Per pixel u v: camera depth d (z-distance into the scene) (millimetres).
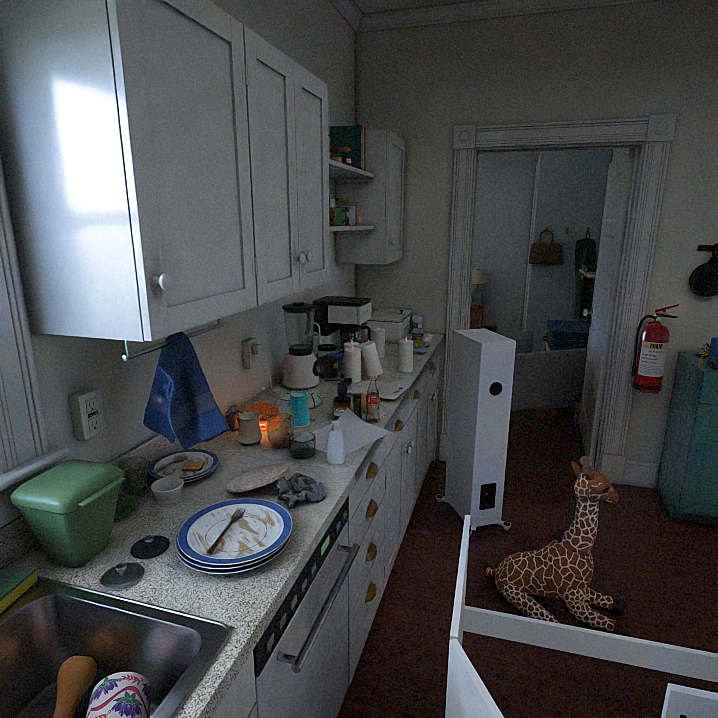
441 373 3460
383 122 3168
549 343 4706
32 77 973
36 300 1108
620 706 1774
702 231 2821
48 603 1016
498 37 2876
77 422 1260
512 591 2190
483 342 2478
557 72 2835
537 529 2793
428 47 2992
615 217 3276
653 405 3117
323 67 2637
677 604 2247
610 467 3259
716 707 911
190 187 1145
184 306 1145
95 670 1004
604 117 2823
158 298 1058
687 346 2983
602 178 4827
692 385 2738
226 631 924
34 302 1111
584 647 1461
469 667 972
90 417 1276
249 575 1075
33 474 1152
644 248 2910
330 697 1523
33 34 950
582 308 5144
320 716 1441
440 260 3275
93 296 1060
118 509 1289
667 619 2162
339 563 1507
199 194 1179
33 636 1004
